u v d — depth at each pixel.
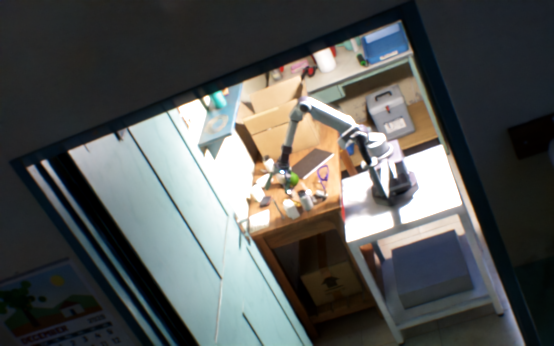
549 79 1.741
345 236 3.667
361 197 3.655
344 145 2.926
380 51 4.782
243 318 2.950
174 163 2.861
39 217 2.006
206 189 3.114
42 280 2.120
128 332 2.215
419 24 1.679
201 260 2.747
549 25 1.673
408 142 4.980
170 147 2.886
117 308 2.162
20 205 1.988
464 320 3.696
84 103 1.821
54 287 2.132
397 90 5.018
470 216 4.343
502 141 1.831
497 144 1.836
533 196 1.911
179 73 1.769
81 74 1.780
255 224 3.729
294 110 3.355
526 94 1.763
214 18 1.694
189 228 2.746
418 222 3.339
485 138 1.829
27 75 1.787
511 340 3.470
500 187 1.901
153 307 2.310
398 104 4.935
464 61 1.726
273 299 3.448
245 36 1.714
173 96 1.798
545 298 2.086
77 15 1.703
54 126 1.857
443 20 1.676
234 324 2.802
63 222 2.007
